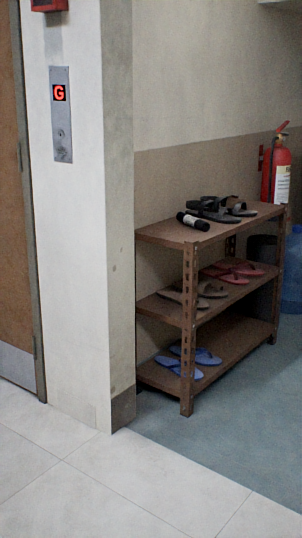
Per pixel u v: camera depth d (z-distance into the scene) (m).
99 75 1.577
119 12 1.582
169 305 2.124
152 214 2.165
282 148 2.700
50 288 1.974
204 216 2.214
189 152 2.291
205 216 2.209
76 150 1.713
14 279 2.099
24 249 2.011
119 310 1.869
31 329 2.114
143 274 2.197
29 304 2.080
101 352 1.889
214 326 2.638
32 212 1.917
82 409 2.033
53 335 2.036
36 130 1.804
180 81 2.139
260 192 2.924
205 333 2.565
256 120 2.722
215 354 2.369
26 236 1.964
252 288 2.342
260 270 2.473
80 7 1.556
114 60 1.605
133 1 1.834
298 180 3.321
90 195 1.725
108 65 1.589
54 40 1.651
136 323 2.226
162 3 1.957
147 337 2.313
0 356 2.303
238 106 2.548
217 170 2.509
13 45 1.750
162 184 2.180
